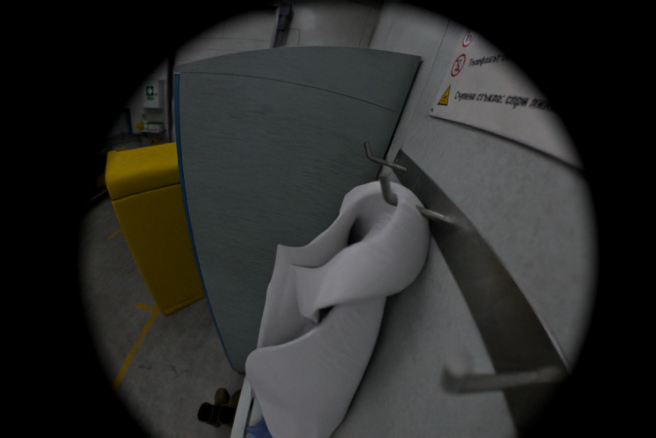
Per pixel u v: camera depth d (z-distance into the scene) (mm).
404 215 167
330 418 270
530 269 94
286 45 2142
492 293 114
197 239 585
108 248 1809
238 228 558
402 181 304
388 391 213
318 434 292
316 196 494
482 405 98
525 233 101
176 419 1039
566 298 70
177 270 1438
